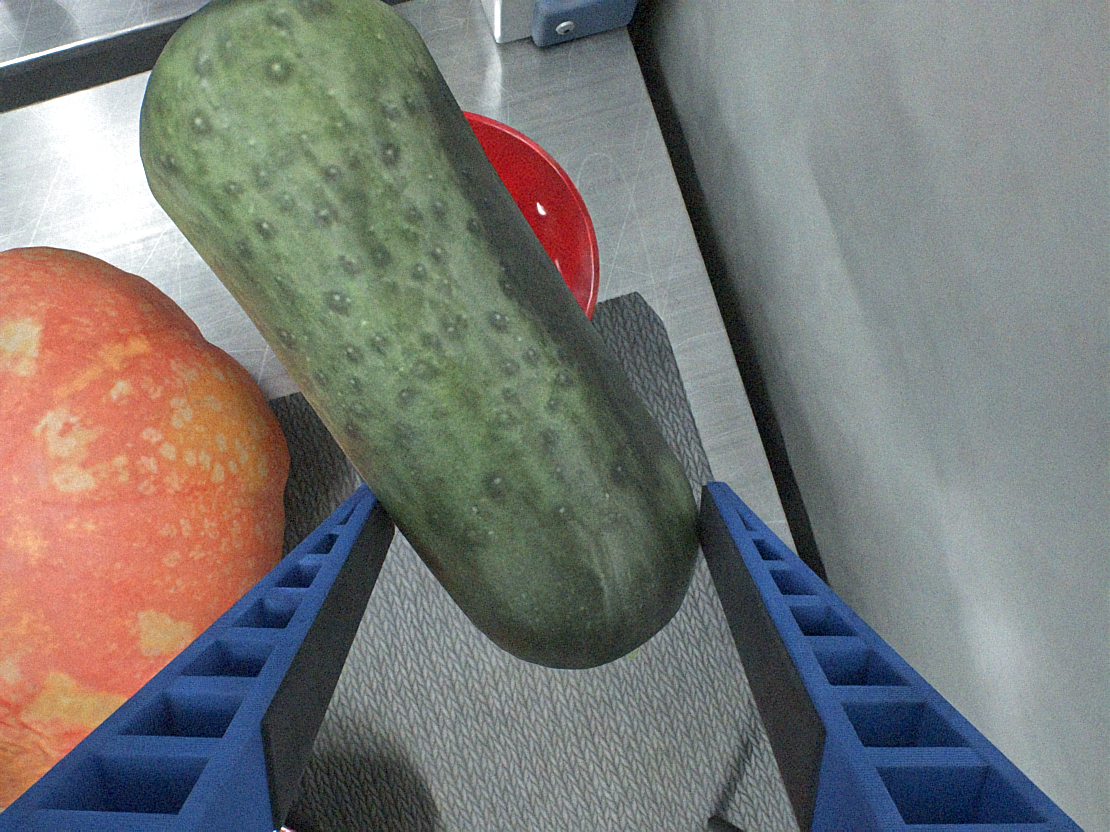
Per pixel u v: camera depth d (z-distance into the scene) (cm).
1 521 22.3
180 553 23.9
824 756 9.5
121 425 23.2
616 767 32.7
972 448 24.8
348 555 13.6
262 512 26.4
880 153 24.9
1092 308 18.5
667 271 34.5
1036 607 24.0
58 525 22.5
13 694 21.9
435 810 32.1
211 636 11.0
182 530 23.9
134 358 24.2
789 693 10.6
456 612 32.7
